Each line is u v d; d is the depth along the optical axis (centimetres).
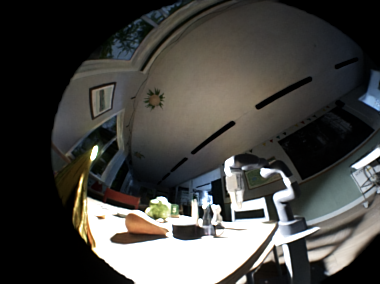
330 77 63.2
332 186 75.5
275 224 16.2
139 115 113.7
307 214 80.5
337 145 92.6
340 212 41.7
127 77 31.3
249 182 196.8
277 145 198.4
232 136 206.6
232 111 152.3
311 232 13.8
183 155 243.3
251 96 128.6
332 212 52.2
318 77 75.0
